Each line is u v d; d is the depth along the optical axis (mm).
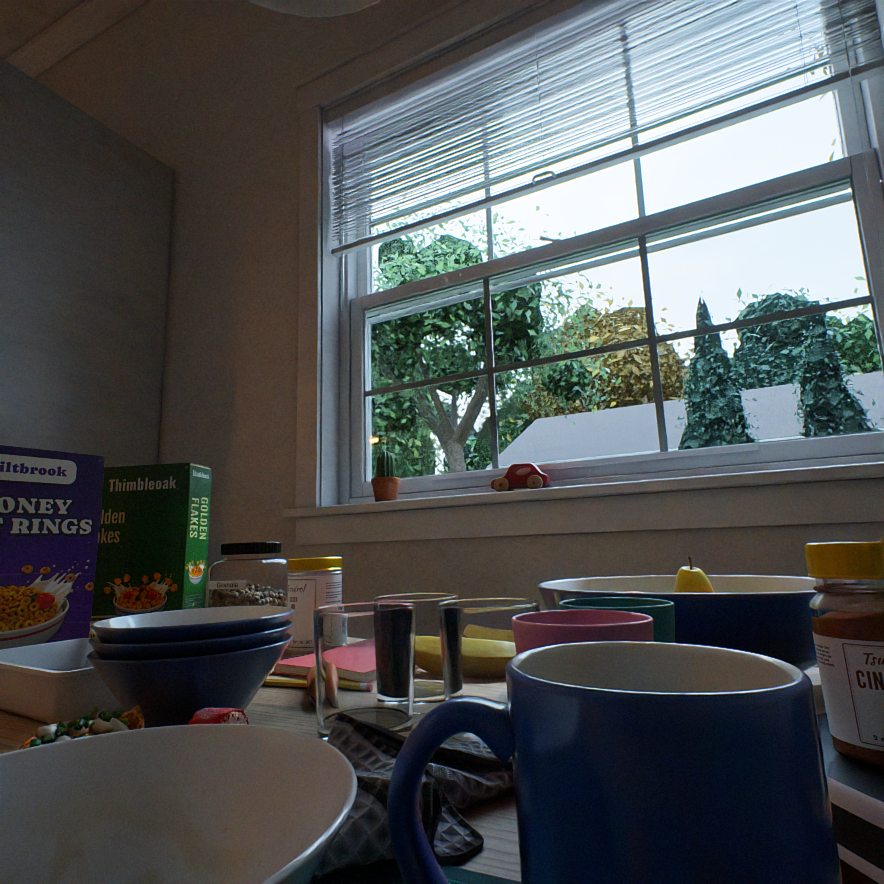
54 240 1632
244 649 447
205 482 989
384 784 257
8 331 1501
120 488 957
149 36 2221
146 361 1831
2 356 1482
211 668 429
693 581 581
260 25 1919
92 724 356
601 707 135
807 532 996
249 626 449
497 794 317
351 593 1410
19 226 1558
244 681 454
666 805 127
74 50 2463
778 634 434
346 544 1440
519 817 157
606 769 133
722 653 187
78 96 2402
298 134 1756
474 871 245
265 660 464
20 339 1523
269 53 1877
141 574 923
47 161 1646
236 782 216
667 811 127
